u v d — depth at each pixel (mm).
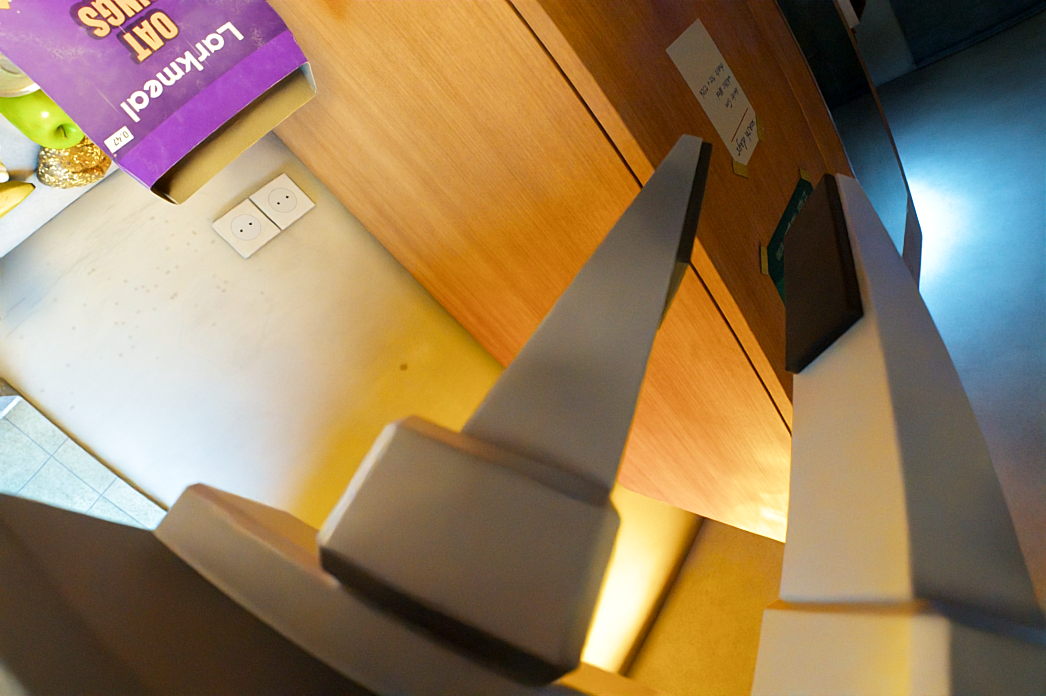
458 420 820
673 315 386
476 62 288
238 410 604
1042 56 1552
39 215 420
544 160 330
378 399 733
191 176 302
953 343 1057
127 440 512
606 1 260
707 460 597
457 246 550
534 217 399
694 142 56
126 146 234
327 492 673
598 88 251
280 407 640
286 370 649
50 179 378
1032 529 635
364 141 477
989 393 885
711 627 1002
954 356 1030
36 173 369
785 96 429
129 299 522
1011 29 1919
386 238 689
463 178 418
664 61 293
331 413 686
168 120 245
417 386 776
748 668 863
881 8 2355
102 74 218
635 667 1053
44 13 197
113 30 215
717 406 463
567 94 267
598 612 1005
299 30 371
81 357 481
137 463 517
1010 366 881
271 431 630
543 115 293
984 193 1316
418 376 778
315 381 674
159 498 530
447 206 482
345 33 339
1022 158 1263
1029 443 738
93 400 488
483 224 466
